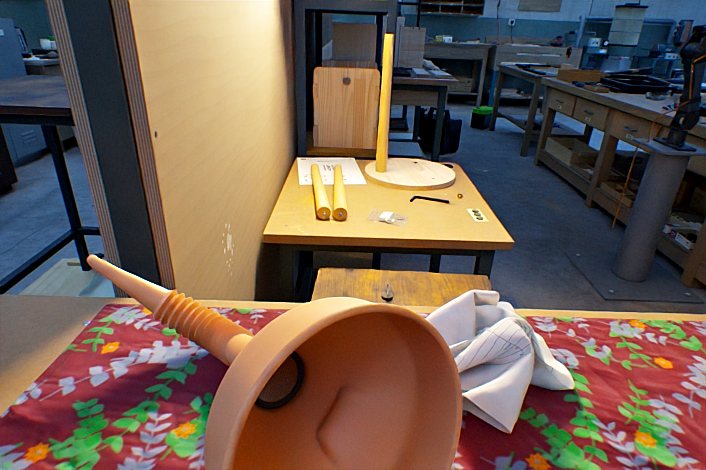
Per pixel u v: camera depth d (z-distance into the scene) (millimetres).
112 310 465
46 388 366
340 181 1331
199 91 634
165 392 367
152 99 486
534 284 2105
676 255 2219
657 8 6642
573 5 6616
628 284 2115
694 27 1755
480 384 371
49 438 324
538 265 2276
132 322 448
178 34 552
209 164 690
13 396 359
